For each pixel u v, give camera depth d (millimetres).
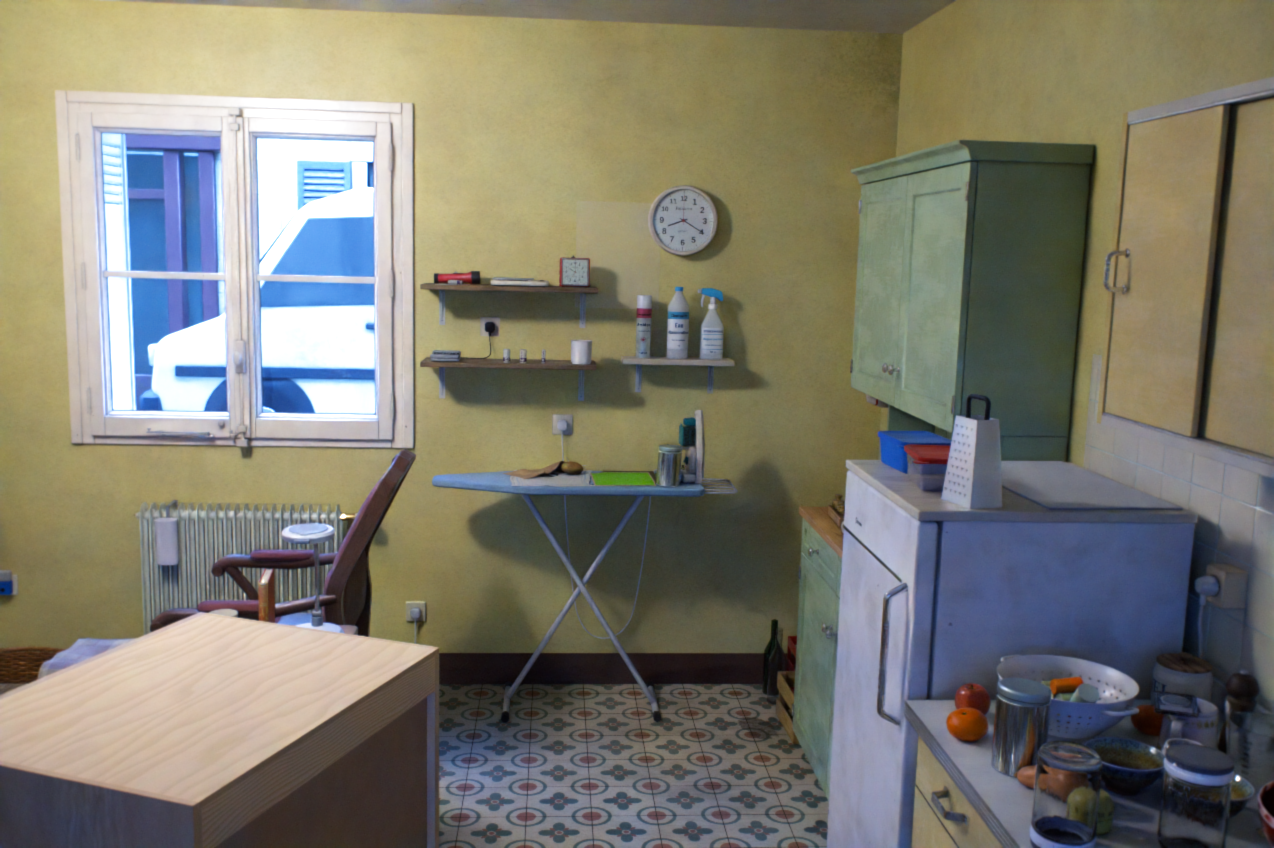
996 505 2249
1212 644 2260
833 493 4596
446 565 4528
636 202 4370
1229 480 2212
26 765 1847
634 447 4511
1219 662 2235
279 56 4201
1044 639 2263
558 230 4365
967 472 2242
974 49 3599
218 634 2488
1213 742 1932
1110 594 2258
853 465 2680
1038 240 2812
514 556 4542
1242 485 2170
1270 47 2104
